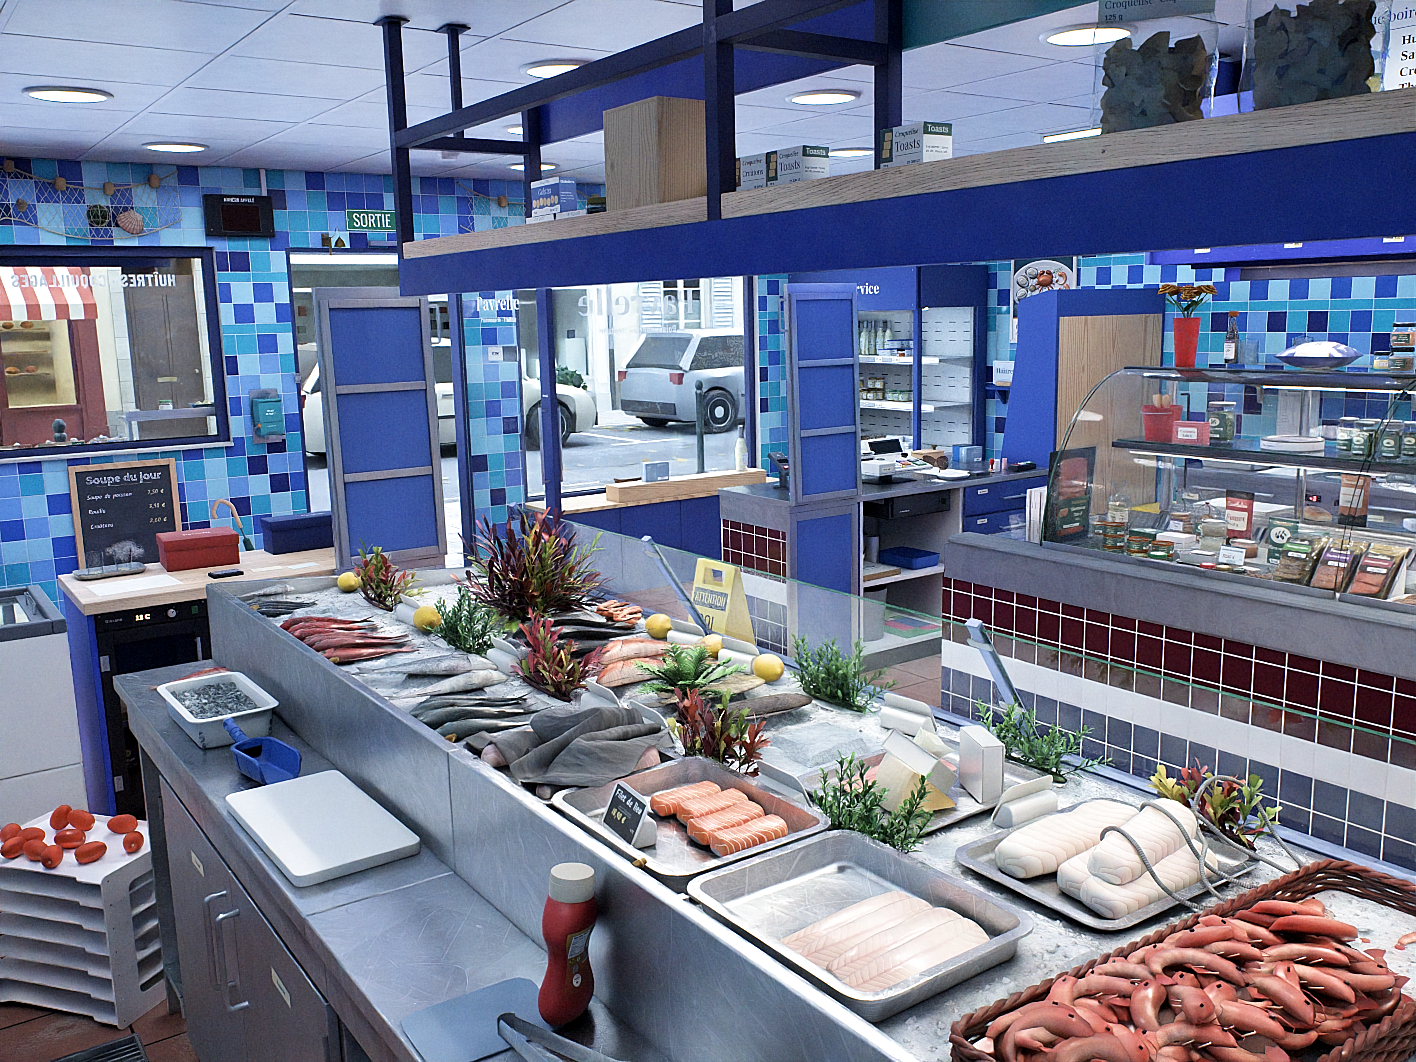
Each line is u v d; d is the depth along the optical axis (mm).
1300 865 1576
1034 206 1597
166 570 4254
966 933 1328
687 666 2234
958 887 1396
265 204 6406
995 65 4099
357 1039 1661
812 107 4868
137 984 3079
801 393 5264
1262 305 6335
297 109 4645
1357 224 1263
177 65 3803
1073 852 1589
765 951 1313
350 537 4178
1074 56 3977
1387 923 1382
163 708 2672
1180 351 4335
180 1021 3068
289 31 3387
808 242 1972
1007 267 7676
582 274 2578
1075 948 1337
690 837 1626
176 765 2383
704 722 1824
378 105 4599
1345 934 1214
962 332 7940
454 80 3401
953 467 6499
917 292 7460
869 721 2169
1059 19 3454
